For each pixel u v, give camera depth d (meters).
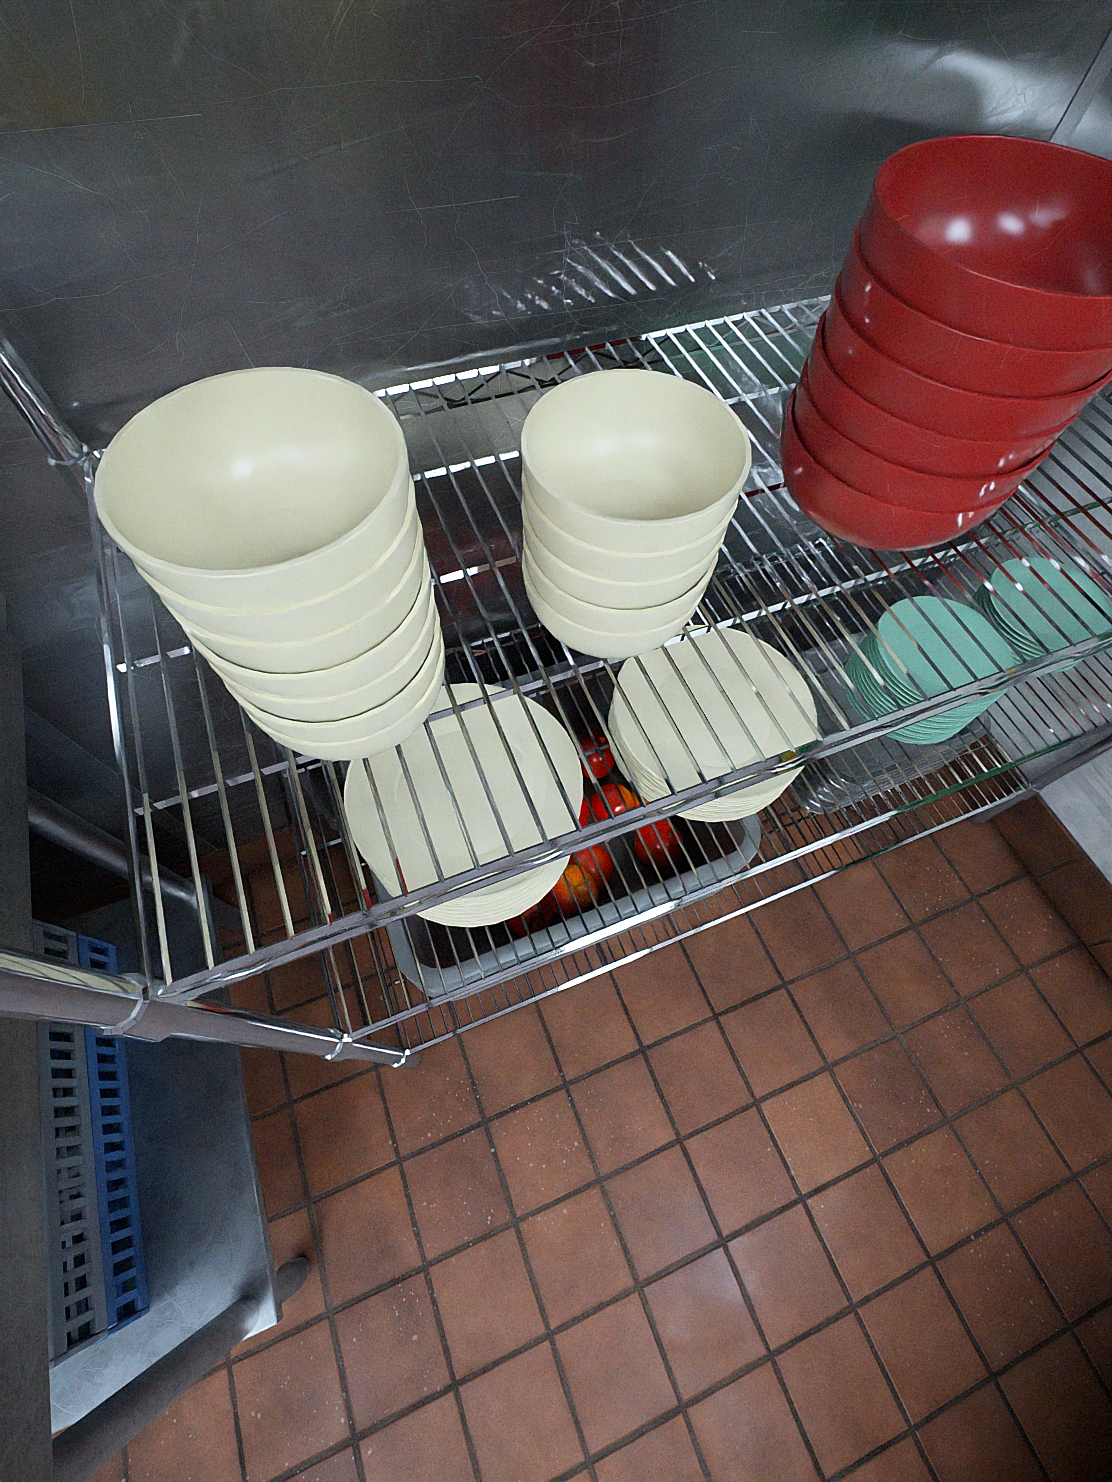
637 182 0.542
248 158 0.439
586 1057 1.233
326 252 0.501
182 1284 0.866
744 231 0.612
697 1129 1.184
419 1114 1.181
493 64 0.446
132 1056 0.988
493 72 0.449
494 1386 1.014
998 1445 1.002
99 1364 0.826
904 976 1.321
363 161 0.463
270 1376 1.011
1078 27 0.572
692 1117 1.193
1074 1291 1.093
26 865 0.529
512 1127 1.176
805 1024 1.273
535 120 0.481
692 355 0.707
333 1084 1.199
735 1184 1.147
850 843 1.450
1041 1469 0.991
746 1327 1.057
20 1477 0.353
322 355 0.563
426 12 0.413
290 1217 1.105
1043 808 1.348
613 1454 0.983
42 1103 0.787
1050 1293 1.091
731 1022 1.270
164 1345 0.837
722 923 1.359
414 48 0.425
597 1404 1.009
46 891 1.134
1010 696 1.345
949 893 1.405
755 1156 1.168
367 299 0.539
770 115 0.537
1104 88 0.629
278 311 0.522
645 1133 1.179
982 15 0.535
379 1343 1.033
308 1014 1.252
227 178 0.443
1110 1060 1.261
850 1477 0.980
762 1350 1.045
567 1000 1.279
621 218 0.561
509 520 0.809
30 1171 0.429
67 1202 0.773
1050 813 1.338
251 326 0.524
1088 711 1.202
